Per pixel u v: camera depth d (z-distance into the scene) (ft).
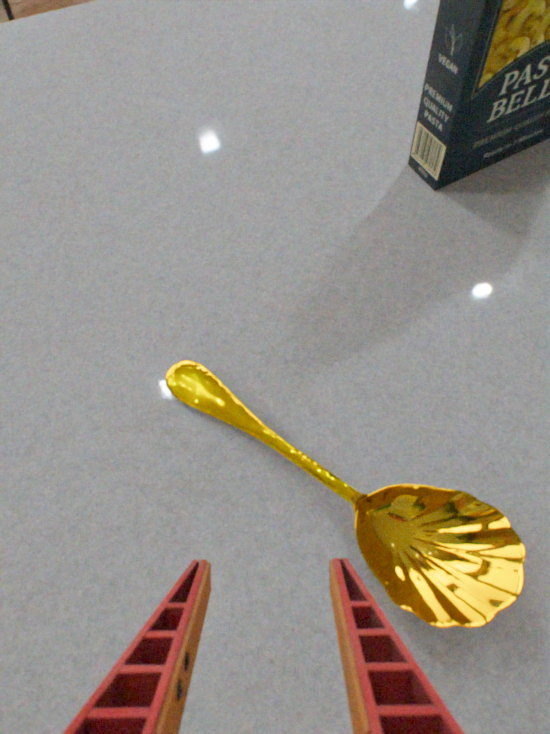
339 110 1.384
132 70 1.542
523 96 1.094
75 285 1.152
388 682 0.312
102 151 1.370
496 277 1.083
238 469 0.919
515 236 1.133
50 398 1.016
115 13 1.708
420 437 0.924
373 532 0.841
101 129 1.415
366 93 1.412
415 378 0.982
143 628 0.355
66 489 0.923
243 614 0.804
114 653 0.790
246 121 1.389
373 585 0.812
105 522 0.889
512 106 1.103
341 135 1.335
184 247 1.184
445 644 0.766
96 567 0.854
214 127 1.386
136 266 1.166
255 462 0.923
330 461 0.914
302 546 0.848
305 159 1.300
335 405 0.966
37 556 0.869
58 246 1.213
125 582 0.839
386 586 0.750
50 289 1.151
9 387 1.034
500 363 0.985
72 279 1.161
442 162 1.140
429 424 0.935
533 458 0.892
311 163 1.291
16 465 0.952
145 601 0.823
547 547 0.821
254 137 1.355
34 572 0.857
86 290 1.142
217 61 1.534
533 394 0.949
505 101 1.078
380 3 1.627
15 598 0.839
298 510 0.876
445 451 0.909
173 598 0.399
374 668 0.312
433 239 1.145
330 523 0.862
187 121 1.406
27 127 1.442
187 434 0.958
